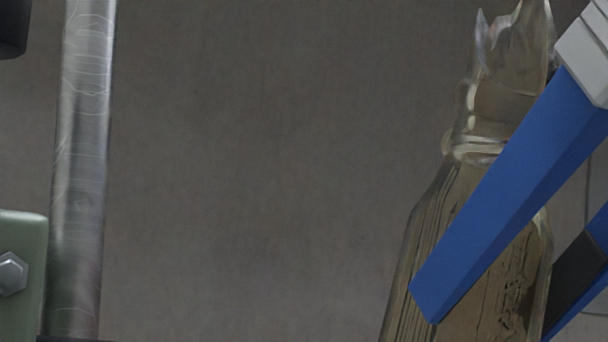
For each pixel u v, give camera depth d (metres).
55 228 0.434
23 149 0.893
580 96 0.432
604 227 0.483
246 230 0.929
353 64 0.966
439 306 0.460
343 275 0.945
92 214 0.435
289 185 0.942
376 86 0.969
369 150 0.961
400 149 0.968
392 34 0.977
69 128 0.442
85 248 0.431
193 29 0.935
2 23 0.380
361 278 0.948
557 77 0.439
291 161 0.944
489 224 0.450
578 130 0.431
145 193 0.912
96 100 0.446
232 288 0.921
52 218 0.435
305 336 0.932
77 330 0.423
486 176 0.454
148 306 0.904
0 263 0.355
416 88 0.977
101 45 0.452
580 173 1.007
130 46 0.921
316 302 0.937
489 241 0.449
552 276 0.490
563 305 0.485
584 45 0.428
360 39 0.969
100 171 0.440
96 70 0.449
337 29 0.965
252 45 0.946
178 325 0.908
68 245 0.430
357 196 0.955
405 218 0.963
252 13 0.949
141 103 0.919
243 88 0.940
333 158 0.953
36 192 0.892
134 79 0.919
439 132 0.978
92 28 0.452
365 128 0.963
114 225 0.904
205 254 0.919
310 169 0.947
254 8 0.950
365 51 0.969
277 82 0.948
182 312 0.910
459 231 0.458
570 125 0.433
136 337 0.899
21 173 0.890
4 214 0.359
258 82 0.944
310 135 0.950
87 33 0.452
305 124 0.950
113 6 0.458
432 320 0.462
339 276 0.944
